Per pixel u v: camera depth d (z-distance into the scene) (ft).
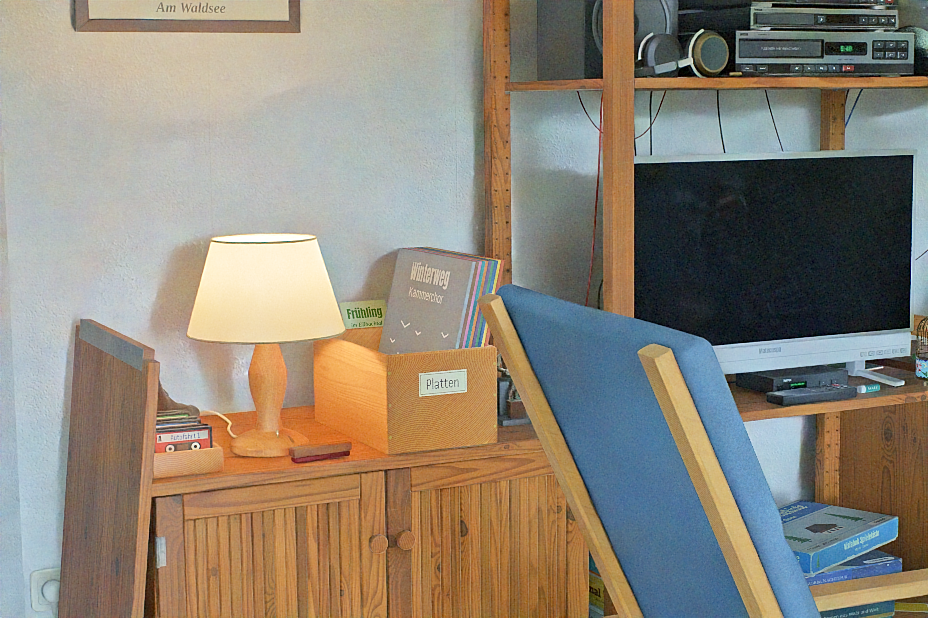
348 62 10.703
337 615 9.034
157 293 10.306
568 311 6.016
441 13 10.957
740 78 9.711
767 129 12.234
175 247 10.325
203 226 10.391
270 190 10.562
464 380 9.212
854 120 12.585
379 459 8.991
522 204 11.386
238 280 8.791
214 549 8.674
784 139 12.313
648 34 10.221
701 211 10.239
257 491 8.732
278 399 9.147
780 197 10.496
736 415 5.185
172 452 8.571
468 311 9.232
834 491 12.336
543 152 11.415
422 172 11.023
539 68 10.458
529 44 11.275
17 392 9.985
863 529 10.941
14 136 9.811
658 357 5.117
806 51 10.232
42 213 9.934
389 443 9.049
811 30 10.543
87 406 9.445
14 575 10.031
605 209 9.489
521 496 9.471
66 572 9.759
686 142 11.928
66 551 9.779
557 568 9.640
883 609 10.760
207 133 10.336
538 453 9.474
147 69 10.122
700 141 11.981
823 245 10.690
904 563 11.753
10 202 9.843
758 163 10.391
